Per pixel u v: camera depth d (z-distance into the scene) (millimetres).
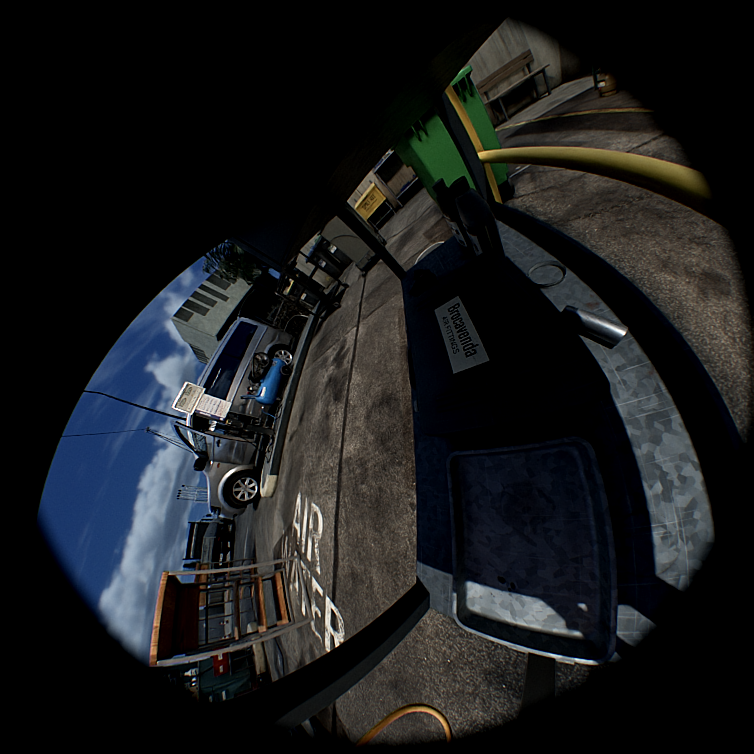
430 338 305
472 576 157
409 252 1410
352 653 74
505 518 173
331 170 120
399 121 135
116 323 58
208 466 1958
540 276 251
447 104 168
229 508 1934
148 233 68
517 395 165
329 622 468
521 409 156
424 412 255
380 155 264
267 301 10657
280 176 118
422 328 332
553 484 150
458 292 291
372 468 771
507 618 92
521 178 642
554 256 233
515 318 194
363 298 1811
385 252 586
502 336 202
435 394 253
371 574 502
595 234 314
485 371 205
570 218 392
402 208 2481
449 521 227
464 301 273
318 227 299
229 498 2016
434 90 95
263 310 10293
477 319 241
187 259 111
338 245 1754
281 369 2694
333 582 602
